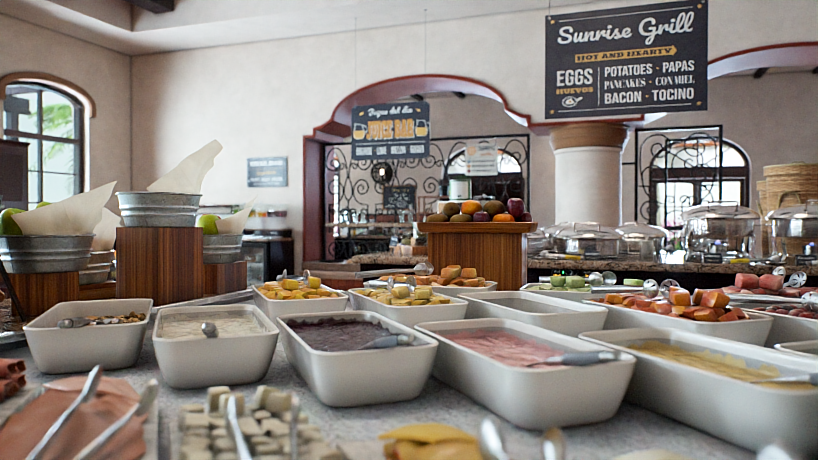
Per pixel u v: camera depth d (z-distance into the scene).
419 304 1.182
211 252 1.846
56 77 7.738
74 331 0.910
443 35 7.339
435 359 0.863
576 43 4.081
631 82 3.966
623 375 0.690
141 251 1.567
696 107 3.838
